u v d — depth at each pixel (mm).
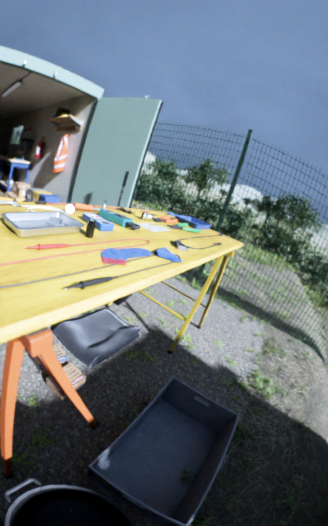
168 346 1447
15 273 328
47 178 3733
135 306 1804
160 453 691
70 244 517
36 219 615
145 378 1118
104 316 1501
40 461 487
